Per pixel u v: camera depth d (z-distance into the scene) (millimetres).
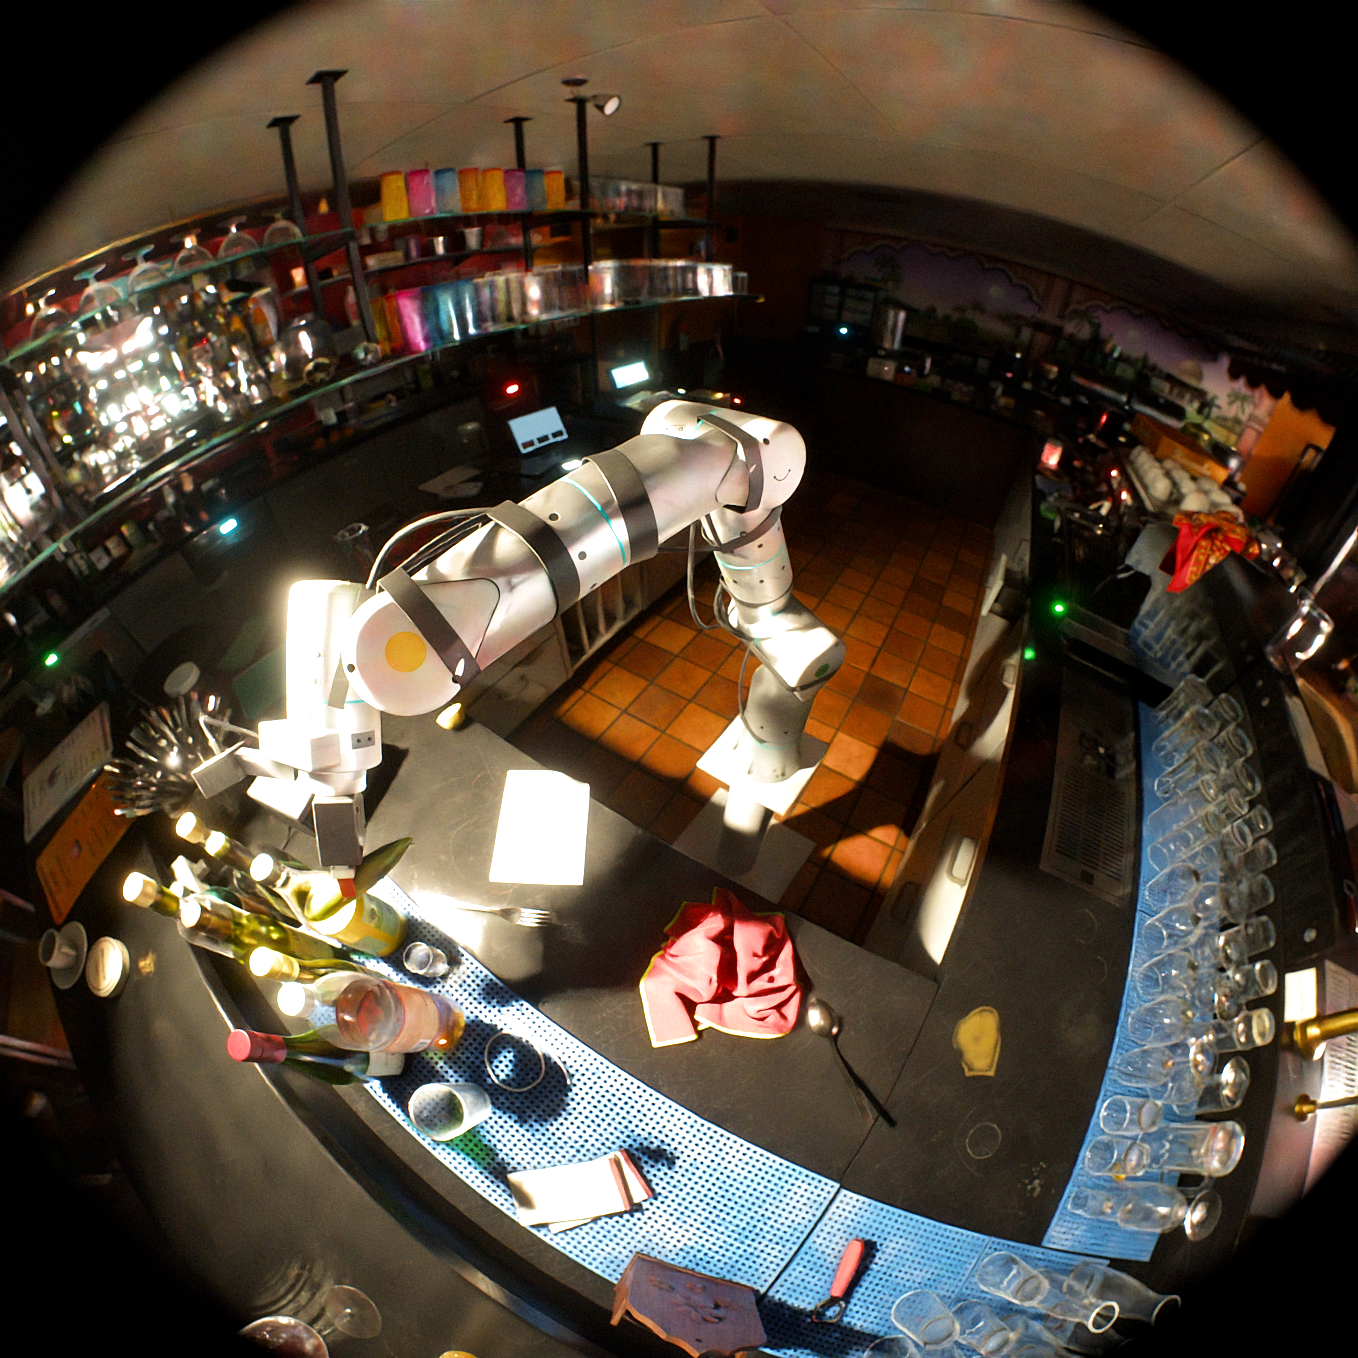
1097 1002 529
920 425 3088
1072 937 611
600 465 391
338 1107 413
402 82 516
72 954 327
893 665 2290
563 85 736
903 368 3155
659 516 413
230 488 1892
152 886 330
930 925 866
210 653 974
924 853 1240
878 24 365
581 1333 221
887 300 4392
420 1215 308
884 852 1654
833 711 2097
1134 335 3084
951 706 2120
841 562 2871
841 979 606
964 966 603
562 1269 318
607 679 2202
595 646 2121
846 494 3517
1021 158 889
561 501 375
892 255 3965
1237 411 2798
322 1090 423
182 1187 198
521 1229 354
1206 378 2839
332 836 396
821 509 3324
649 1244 349
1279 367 1709
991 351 4170
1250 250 641
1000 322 3882
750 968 584
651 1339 244
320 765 369
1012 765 848
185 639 1041
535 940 640
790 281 4782
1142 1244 224
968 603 2653
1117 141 497
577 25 424
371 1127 420
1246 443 2916
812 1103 487
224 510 1696
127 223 530
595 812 788
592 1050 538
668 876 717
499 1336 181
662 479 402
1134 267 1799
